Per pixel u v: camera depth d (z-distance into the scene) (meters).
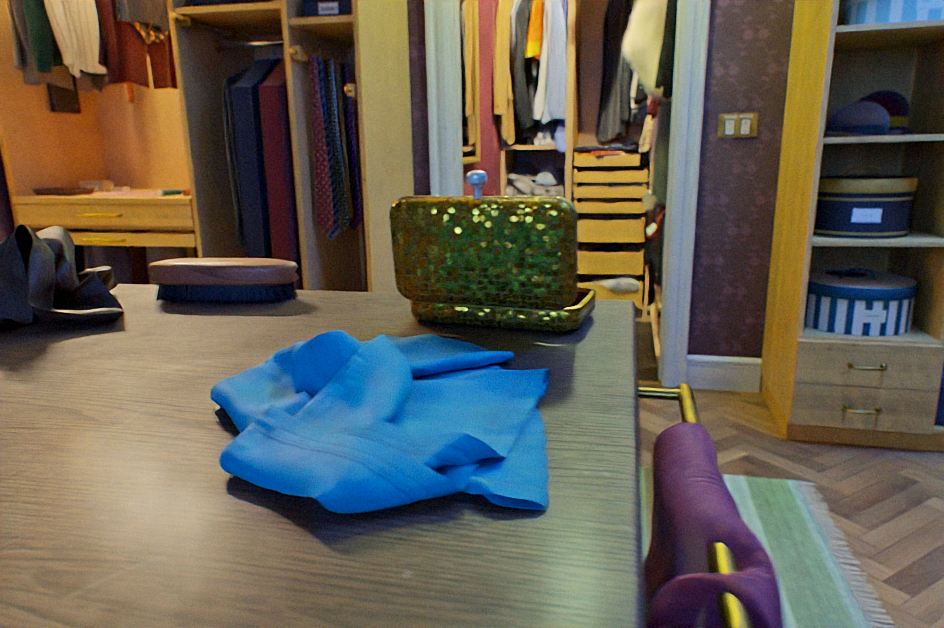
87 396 0.514
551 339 0.643
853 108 2.313
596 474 0.377
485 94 3.951
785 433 2.543
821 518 2.000
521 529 0.324
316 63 2.637
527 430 0.431
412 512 0.341
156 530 0.330
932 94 2.458
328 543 0.315
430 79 3.010
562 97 4.043
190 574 0.295
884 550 1.846
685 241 2.938
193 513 0.344
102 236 2.930
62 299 0.793
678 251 2.949
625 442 0.417
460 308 0.689
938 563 1.790
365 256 2.775
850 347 2.361
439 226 0.641
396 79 2.890
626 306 0.770
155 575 0.295
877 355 2.347
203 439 0.433
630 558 0.300
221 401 0.460
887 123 2.285
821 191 2.397
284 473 0.353
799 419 2.456
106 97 3.411
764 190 2.836
